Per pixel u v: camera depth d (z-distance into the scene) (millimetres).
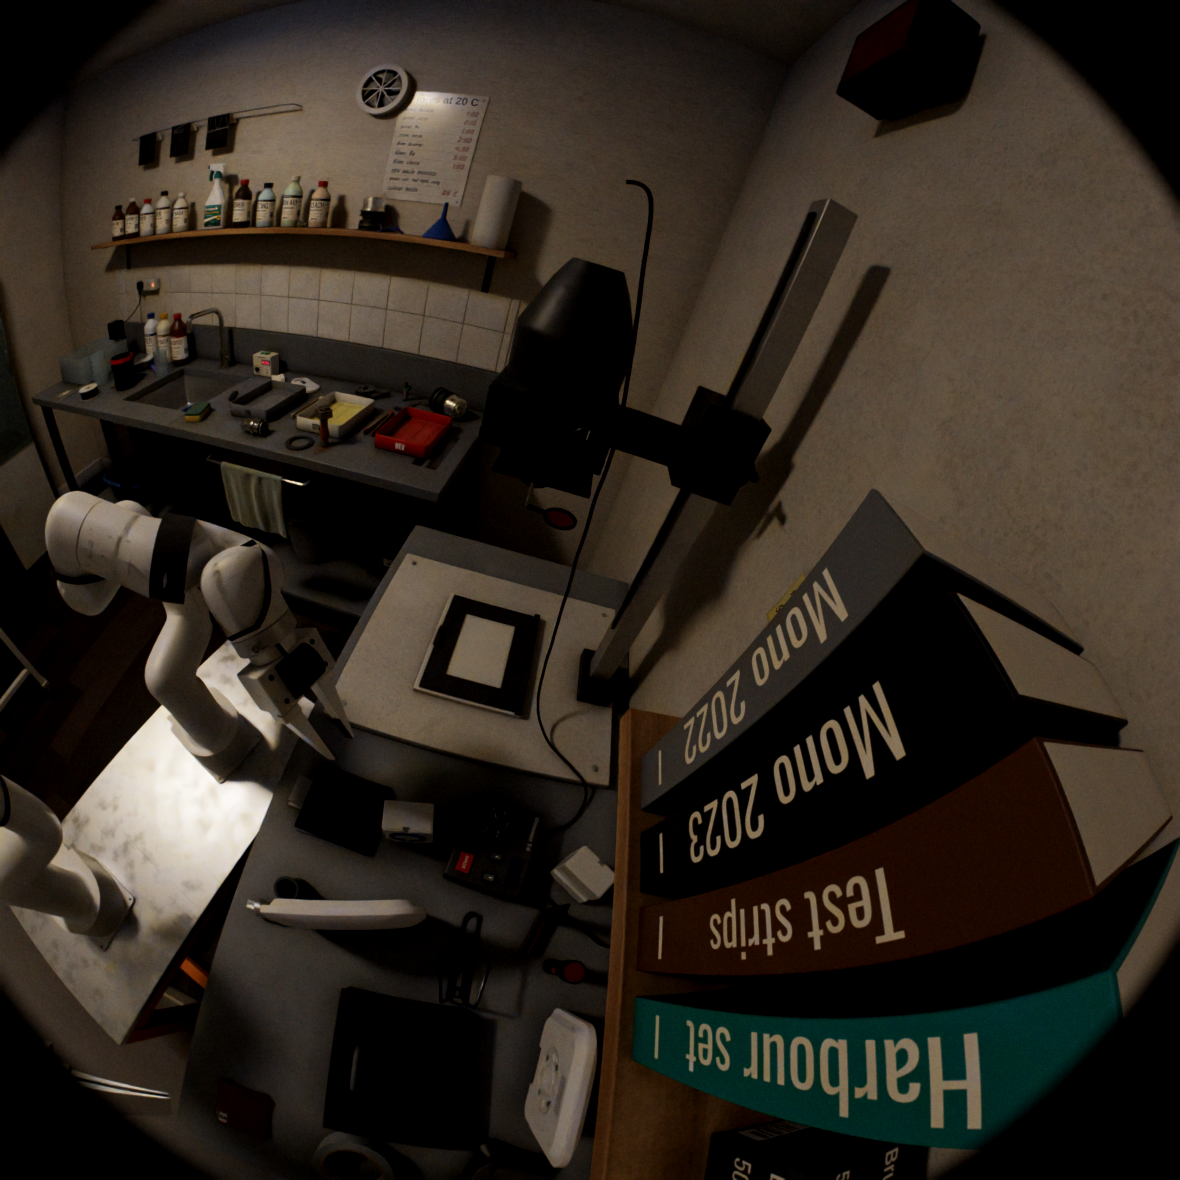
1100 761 53
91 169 608
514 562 1125
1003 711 63
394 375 1448
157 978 265
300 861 485
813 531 436
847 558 135
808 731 129
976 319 223
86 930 220
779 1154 60
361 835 543
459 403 1369
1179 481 73
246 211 920
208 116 665
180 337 1194
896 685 98
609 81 753
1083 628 130
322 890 466
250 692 375
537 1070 328
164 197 796
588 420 452
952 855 61
